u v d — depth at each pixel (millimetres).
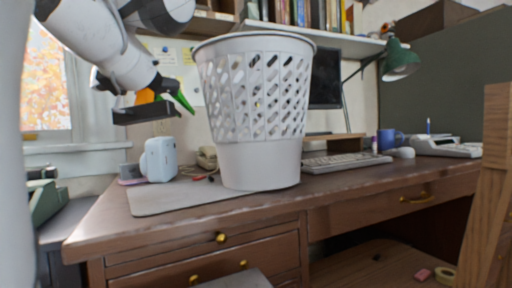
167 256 384
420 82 1322
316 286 628
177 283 392
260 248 455
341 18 1142
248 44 436
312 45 514
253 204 421
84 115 900
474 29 1091
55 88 913
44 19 308
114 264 352
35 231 125
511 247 324
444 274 617
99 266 345
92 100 911
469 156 766
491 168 269
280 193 484
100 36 346
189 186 581
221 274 424
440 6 1228
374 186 538
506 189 268
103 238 321
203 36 1092
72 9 309
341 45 1232
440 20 1233
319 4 1097
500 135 254
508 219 896
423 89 1311
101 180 946
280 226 472
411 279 634
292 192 486
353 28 1293
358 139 1078
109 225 359
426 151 884
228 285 325
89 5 324
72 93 921
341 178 591
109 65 389
